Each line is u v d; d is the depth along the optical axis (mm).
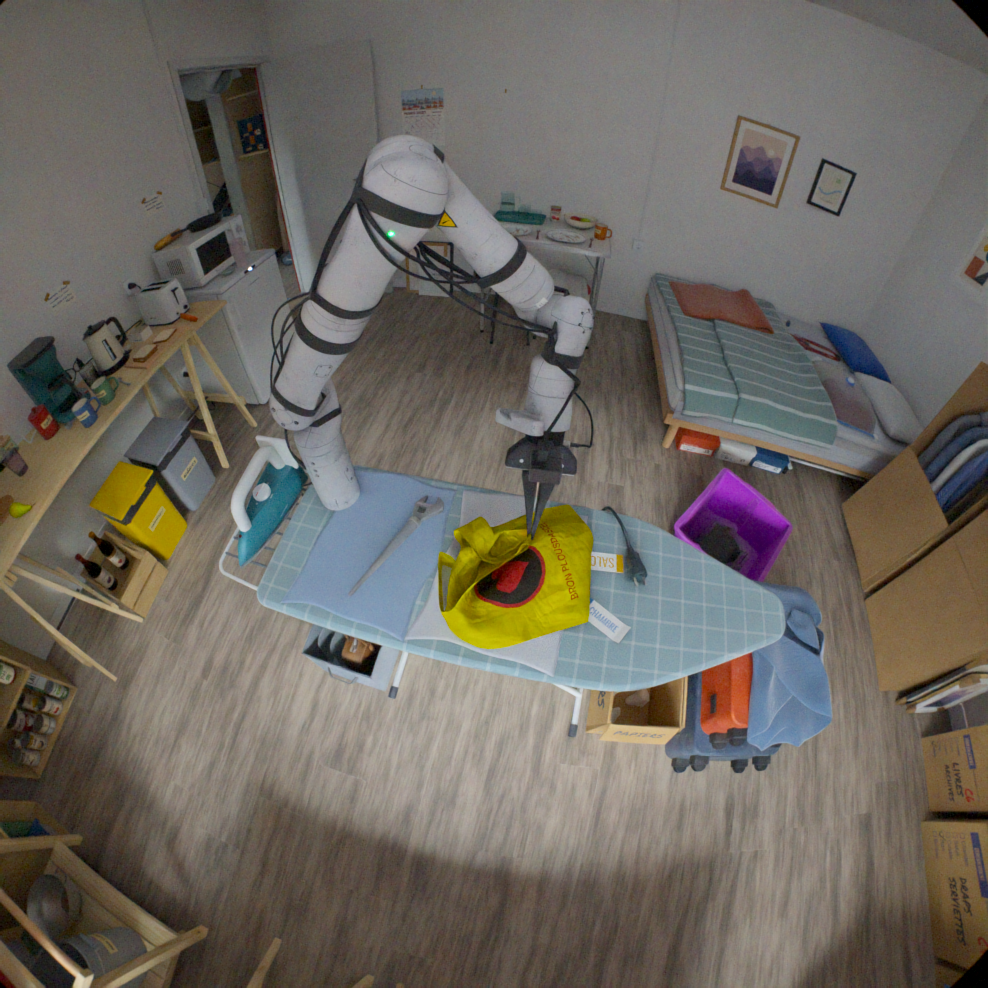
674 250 2469
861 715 1216
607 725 1133
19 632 1170
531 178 2324
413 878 1003
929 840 789
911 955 570
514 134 2085
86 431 1141
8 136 675
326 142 2155
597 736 1320
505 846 1083
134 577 1445
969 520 1007
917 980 512
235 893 886
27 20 526
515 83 1790
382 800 1177
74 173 991
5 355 988
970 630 867
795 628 1047
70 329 1281
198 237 1564
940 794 867
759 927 782
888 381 1940
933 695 1057
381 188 316
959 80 845
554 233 2245
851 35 953
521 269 470
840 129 1360
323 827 1094
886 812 932
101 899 683
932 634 1051
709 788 1153
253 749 1244
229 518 1869
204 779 1139
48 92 722
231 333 1900
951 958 492
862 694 1273
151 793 1058
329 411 727
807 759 1152
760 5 1026
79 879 702
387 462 2080
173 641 1470
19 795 896
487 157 2255
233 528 1835
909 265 1672
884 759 1071
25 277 973
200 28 1145
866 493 1631
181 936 681
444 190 335
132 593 1434
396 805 1168
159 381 1974
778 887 861
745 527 1763
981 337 1185
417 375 2494
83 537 1580
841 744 1158
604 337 2795
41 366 982
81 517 1558
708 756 1058
